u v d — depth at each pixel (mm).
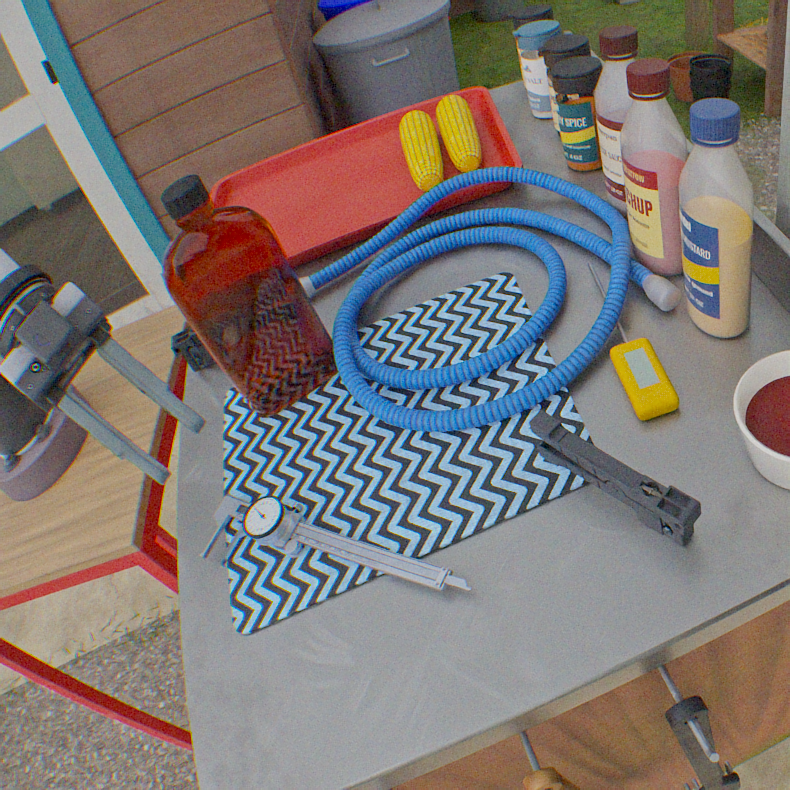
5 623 1069
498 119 743
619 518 443
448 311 556
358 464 453
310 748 325
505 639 385
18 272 264
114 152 1227
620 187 616
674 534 423
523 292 578
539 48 658
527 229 637
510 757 481
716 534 439
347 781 317
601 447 478
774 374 479
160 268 1551
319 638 370
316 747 326
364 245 589
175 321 691
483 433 476
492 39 3261
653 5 3579
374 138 767
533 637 387
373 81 1760
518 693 364
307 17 1930
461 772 453
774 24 2288
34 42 895
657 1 3633
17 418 475
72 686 612
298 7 1753
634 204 542
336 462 452
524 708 359
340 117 2304
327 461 452
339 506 429
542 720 380
